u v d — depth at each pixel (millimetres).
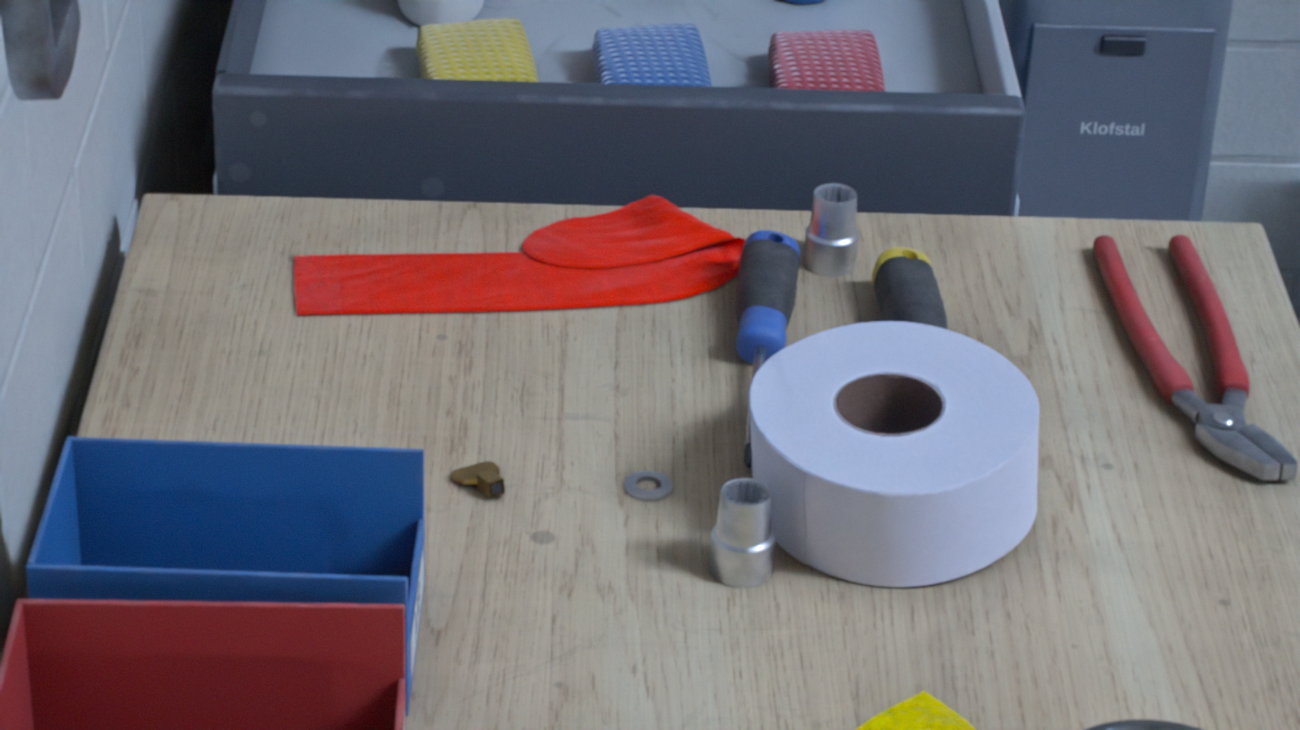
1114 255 1736
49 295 1587
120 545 1459
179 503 1446
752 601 1466
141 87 1899
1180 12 2727
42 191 1557
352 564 1463
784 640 1440
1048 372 1652
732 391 1625
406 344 1655
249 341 1652
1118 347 1677
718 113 1828
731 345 1665
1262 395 1640
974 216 1798
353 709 1353
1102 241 1750
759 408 1502
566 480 1548
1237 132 3052
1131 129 2785
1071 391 1637
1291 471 1560
